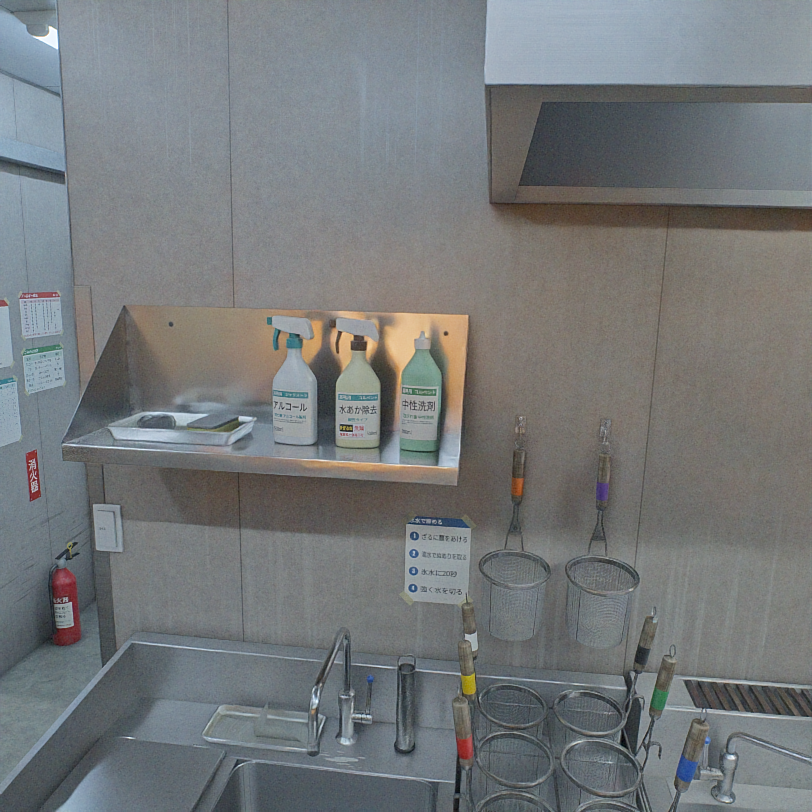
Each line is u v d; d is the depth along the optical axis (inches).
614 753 52.80
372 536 60.12
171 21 53.57
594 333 54.30
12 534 119.27
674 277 52.69
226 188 55.66
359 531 60.18
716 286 52.44
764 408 53.78
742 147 49.83
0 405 114.73
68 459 50.97
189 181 55.92
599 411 55.47
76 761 54.52
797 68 19.57
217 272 57.15
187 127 55.07
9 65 107.86
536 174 52.03
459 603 60.27
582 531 57.64
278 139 54.37
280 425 52.29
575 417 55.81
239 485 60.75
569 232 53.01
